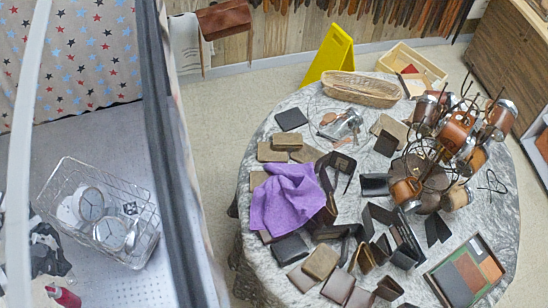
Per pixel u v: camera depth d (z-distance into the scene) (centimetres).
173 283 49.0
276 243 136.9
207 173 251.9
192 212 151.8
